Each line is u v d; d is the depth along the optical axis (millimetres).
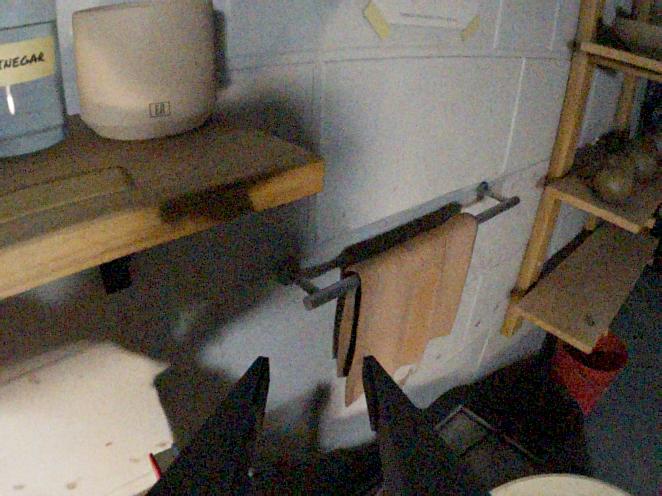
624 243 1332
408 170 608
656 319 2067
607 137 1251
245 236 466
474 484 92
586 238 1437
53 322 354
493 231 888
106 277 368
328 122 477
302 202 501
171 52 221
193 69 236
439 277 615
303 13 397
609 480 1284
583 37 803
